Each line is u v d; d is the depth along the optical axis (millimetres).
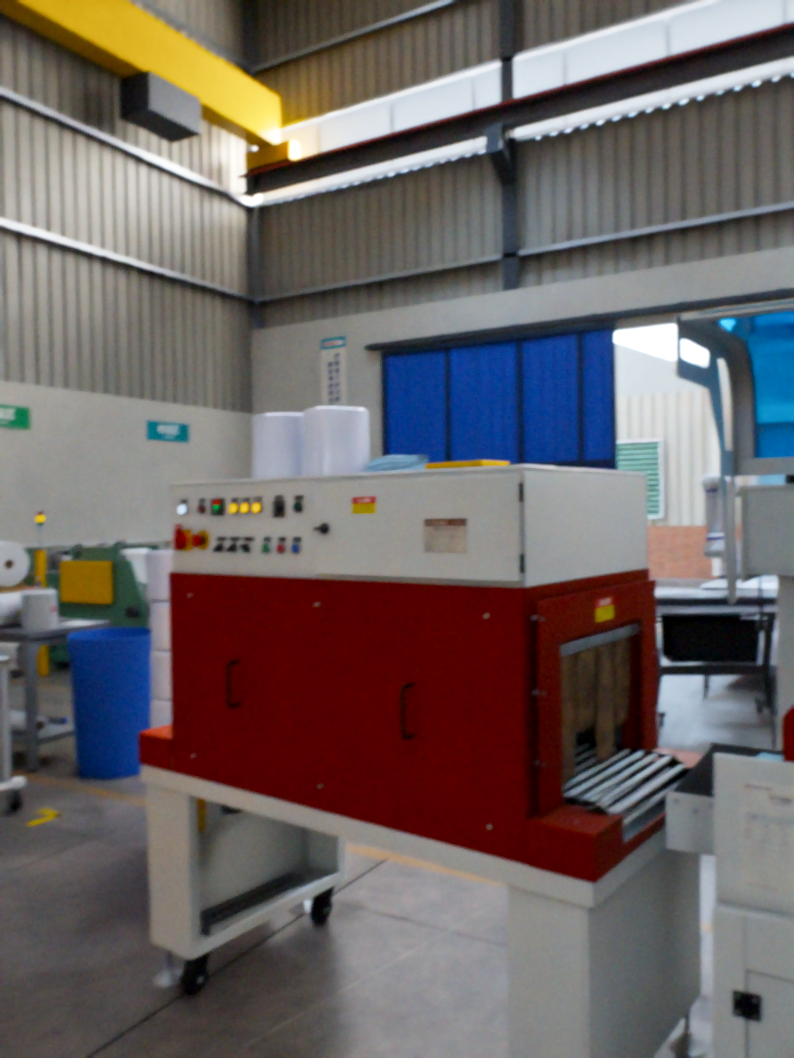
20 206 11564
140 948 2945
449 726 2005
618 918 1941
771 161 11249
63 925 3120
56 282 12039
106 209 12784
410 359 13771
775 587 6778
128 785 4729
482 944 2934
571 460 12475
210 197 14691
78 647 4841
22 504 11374
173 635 2602
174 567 2616
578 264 12594
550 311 12650
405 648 2077
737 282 11335
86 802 4459
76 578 8138
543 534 1956
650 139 12057
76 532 12098
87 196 12529
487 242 13319
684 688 7020
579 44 12490
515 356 12867
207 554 2522
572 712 2070
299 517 2297
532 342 12736
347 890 3370
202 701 2529
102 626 5404
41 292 11833
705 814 1908
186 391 14160
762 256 11173
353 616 2173
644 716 2353
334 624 2212
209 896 2895
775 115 11239
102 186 12731
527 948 1906
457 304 13416
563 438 12528
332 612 2215
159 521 13413
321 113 14633
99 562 7974
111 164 12904
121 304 13015
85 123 12506
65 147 12177
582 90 12018
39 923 3138
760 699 6086
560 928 1857
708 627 5882
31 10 10674
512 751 1906
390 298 14225
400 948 2916
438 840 2032
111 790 4648
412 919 3122
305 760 2285
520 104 12461
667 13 11824
